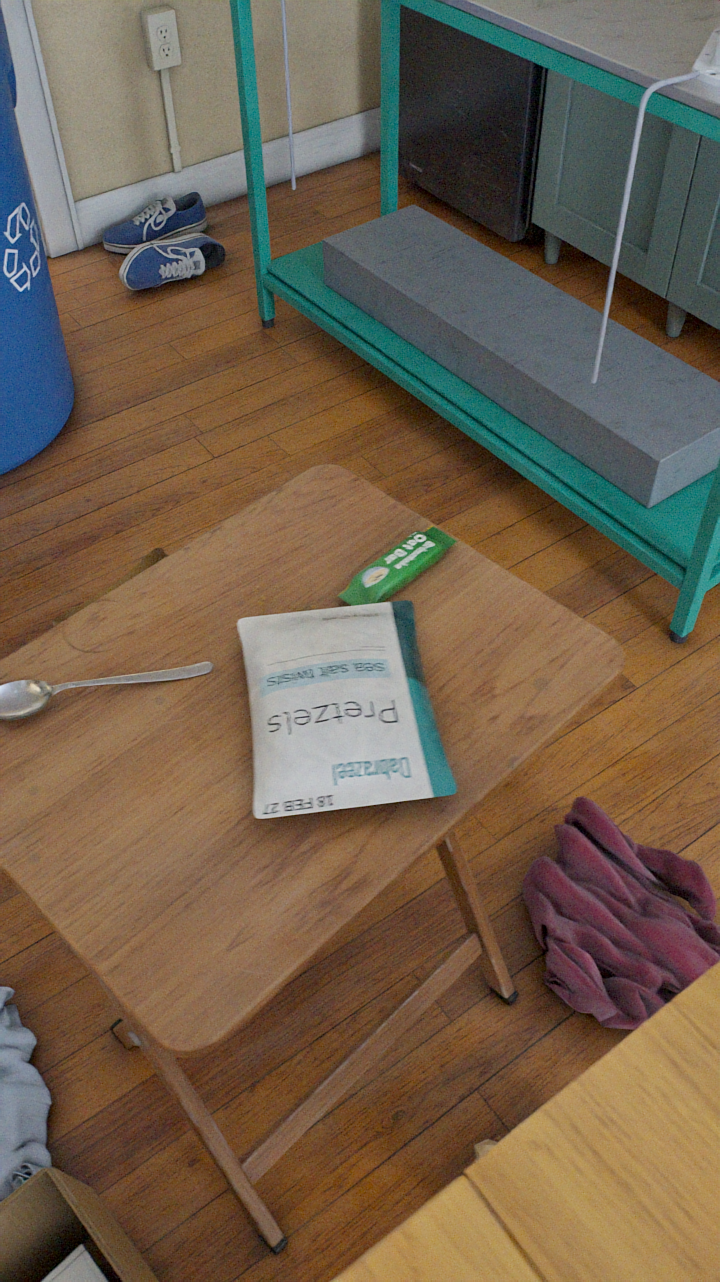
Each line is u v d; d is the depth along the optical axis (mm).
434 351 2076
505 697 878
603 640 918
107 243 2641
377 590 933
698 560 1663
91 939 739
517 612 941
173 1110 1305
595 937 1376
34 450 2122
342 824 799
